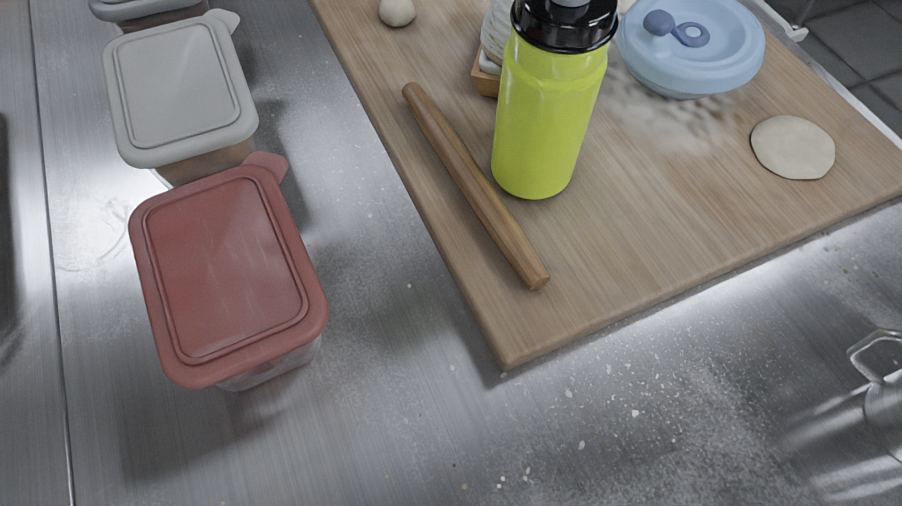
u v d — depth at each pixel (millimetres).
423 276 500
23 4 686
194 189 450
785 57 602
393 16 613
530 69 388
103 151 571
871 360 461
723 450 425
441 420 436
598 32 360
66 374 455
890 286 495
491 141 544
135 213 438
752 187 516
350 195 544
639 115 560
